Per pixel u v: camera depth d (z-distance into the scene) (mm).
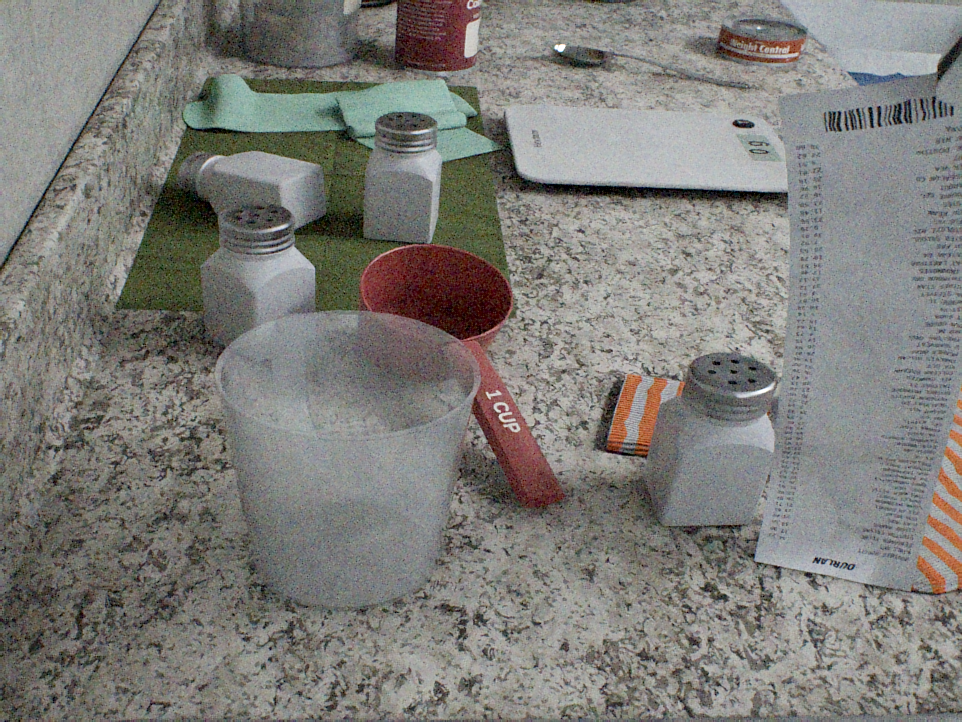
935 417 526
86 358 694
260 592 547
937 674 529
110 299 753
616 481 634
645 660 526
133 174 831
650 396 691
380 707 495
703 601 560
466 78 1157
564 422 677
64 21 713
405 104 1033
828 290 490
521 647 528
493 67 1190
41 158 678
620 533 598
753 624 549
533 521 602
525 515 606
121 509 590
